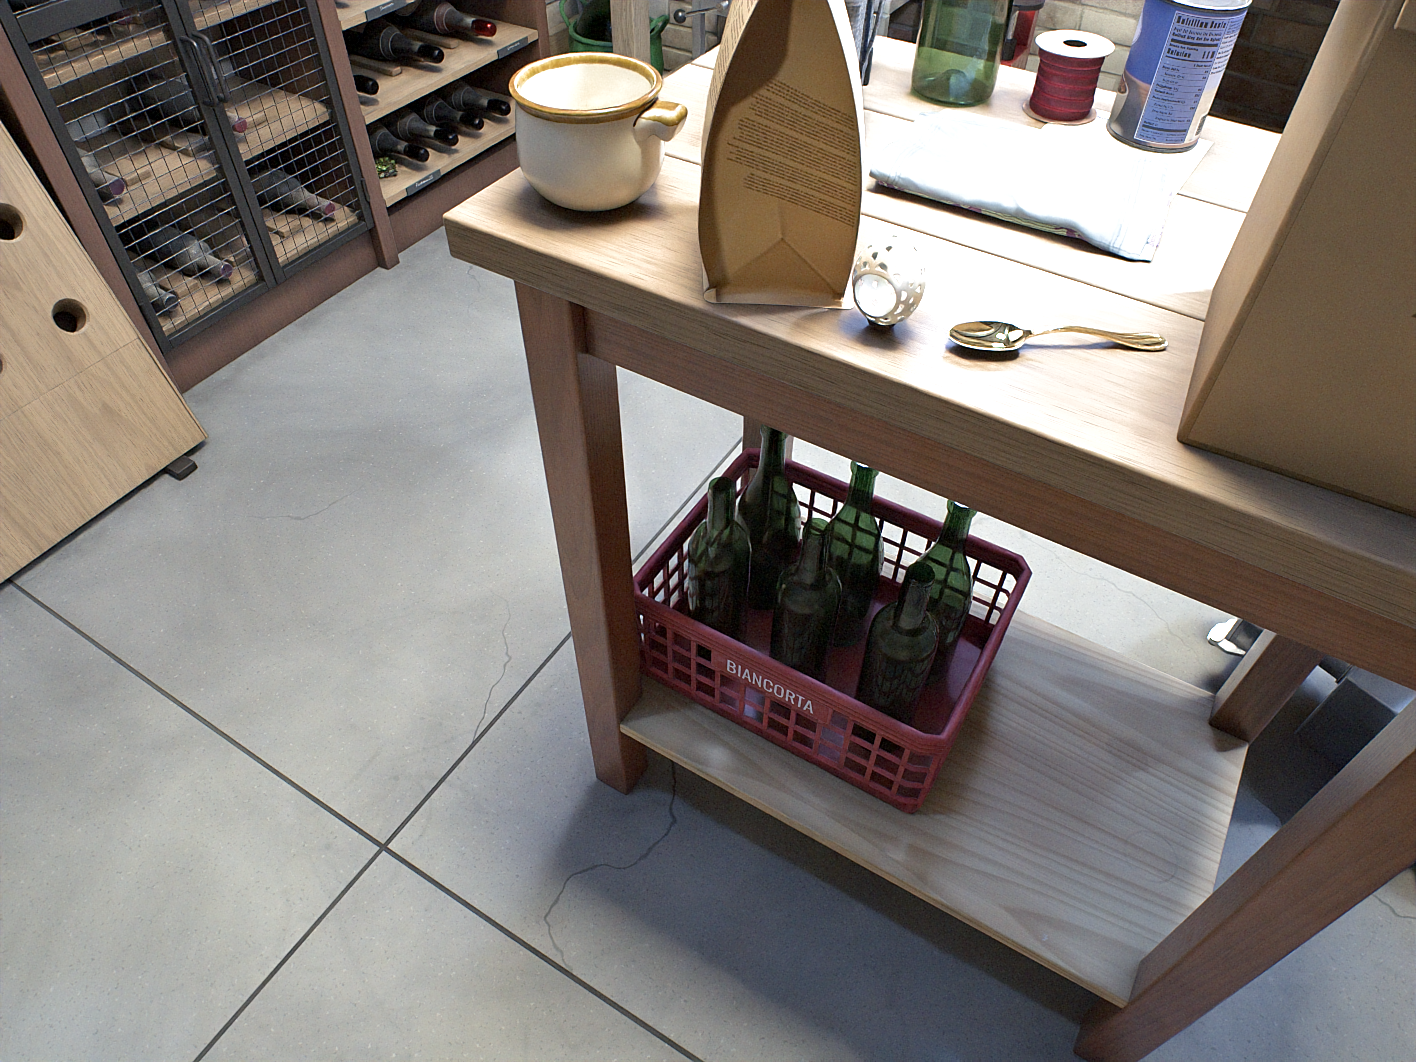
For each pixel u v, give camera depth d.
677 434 1.798
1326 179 0.397
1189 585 0.586
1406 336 0.423
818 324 0.584
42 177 1.459
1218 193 0.713
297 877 1.203
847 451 0.670
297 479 1.698
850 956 1.152
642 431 1.802
